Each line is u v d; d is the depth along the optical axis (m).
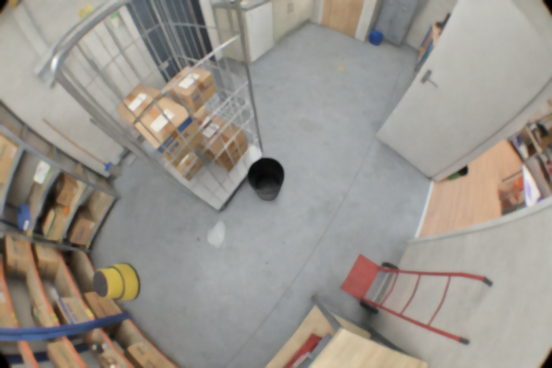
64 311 0.669
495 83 0.592
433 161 1.604
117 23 0.984
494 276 0.453
